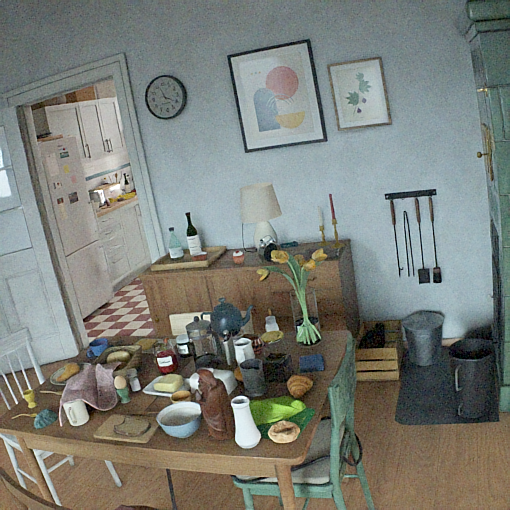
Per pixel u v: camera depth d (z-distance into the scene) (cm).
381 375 320.5
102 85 685.8
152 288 354.8
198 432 169.3
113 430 176.2
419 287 340.1
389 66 301.9
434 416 273.6
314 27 308.0
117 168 711.9
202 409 160.0
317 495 180.1
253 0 313.4
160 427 175.8
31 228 408.6
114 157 706.4
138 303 549.9
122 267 610.7
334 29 304.7
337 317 316.8
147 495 254.2
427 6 282.5
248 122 339.5
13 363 427.5
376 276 347.3
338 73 311.4
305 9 305.8
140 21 340.5
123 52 351.8
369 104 311.8
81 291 520.6
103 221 577.3
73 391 189.6
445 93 296.5
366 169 327.1
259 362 188.0
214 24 326.2
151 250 394.0
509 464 222.1
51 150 488.1
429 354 322.8
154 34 340.7
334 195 339.1
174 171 368.9
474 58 258.2
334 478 175.1
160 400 193.8
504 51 209.4
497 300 267.6
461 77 290.2
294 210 350.8
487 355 267.5
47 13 359.7
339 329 318.9
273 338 199.6
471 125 297.5
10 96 390.8
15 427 188.4
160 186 376.1
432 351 322.3
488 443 240.8
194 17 328.6
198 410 172.5
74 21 355.2
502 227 235.0
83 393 189.4
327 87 318.1
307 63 315.2
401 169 320.1
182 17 330.9
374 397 305.4
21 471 251.8
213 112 346.3
